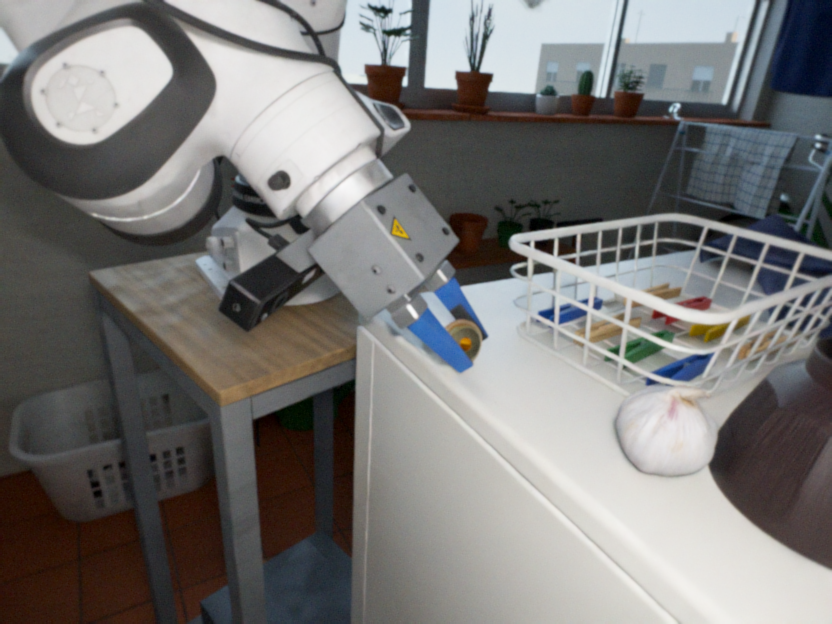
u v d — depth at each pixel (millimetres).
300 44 326
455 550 387
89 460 1334
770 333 429
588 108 2058
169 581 955
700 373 377
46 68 270
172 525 1440
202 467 1530
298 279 385
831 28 2240
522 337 426
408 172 1844
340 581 1026
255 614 614
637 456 274
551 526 290
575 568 278
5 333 1429
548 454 295
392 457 458
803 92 2350
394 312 341
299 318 631
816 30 2270
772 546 245
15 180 1314
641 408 279
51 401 1512
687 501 269
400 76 1613
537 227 2056
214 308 640
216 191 415
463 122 1876
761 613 213
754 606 216
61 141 273
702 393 267
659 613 236
